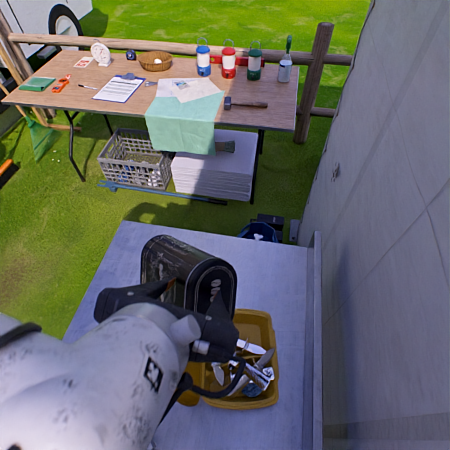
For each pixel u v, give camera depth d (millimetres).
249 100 1768
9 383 124
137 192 2347
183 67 2039
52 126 2846
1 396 119
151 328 200
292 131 1600
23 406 114
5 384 123
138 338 182
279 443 651
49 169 2527
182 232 1006
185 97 1794
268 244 972
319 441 573
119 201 2291
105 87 1874
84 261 1966
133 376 153
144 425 144
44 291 1836
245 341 765
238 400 678
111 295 282
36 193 2354
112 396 134
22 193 2336
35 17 2949
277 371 702
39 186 2402
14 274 1911
